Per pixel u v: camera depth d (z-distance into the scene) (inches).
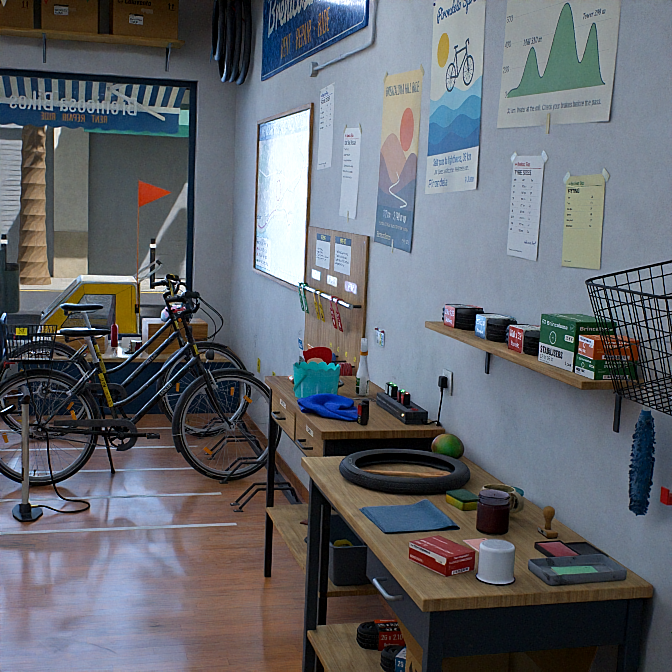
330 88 208.17
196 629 158.38
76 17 298.31
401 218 163.50
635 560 95.88
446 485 117.64
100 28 312.76
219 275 332.47
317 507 131.04
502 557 90.07
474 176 133.89
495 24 128.01
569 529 106.81
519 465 120.53
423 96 153.82
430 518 107.37
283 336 252.28
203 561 187.53
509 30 123.84
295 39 238.03
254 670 145.60
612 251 100.23
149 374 306.18
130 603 167.23
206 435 281.44
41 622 158.57
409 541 100.99
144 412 235.08
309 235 222.99
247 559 189.48
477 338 117.49
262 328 279.43
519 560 96.91
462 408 137.98
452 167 141.90
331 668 122.64
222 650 151.51
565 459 109.43
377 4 177.00
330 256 205.09
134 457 257.76
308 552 131.88
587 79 105.14
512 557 90.64
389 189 169.68
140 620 160.82
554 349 99.49
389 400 151.40
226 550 193.77
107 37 301.53
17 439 270.92
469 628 89.28
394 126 167.26
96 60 313.79
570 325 96.65
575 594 90.14
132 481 236.65
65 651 149.06
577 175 107.20
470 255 135.54
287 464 246.52
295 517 174.26
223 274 332.74
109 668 144.38
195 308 236.27
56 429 228.45
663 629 91.33
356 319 186.41
